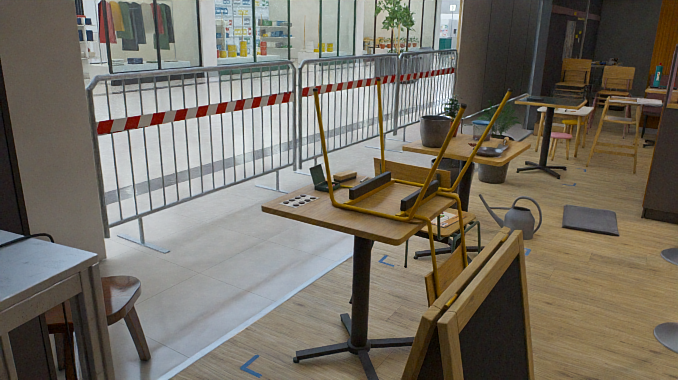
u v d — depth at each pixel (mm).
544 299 2830
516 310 1262
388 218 1860
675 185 3911
